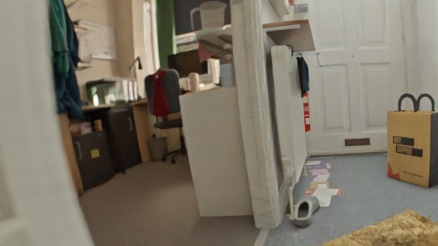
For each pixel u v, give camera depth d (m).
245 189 1.231
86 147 1.887
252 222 1.190
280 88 1.081
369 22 2.020
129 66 2.726
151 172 2.368
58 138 0.185
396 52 2.086
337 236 1.024
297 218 1.103
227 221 1.212
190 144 1.170
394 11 1.979
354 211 1.236
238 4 0.863
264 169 1.044
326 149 2.351
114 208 1.452
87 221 1.261
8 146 0.123
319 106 2.250
